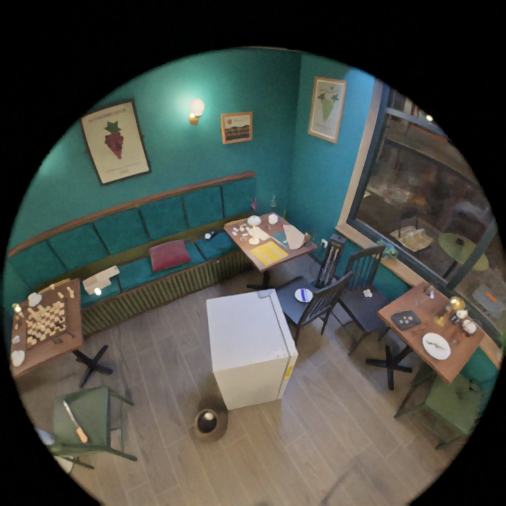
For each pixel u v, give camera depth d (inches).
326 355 81.88
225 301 54.64
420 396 71.24
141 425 65.64
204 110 68.52
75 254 75.27
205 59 55.88
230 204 96.41
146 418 67.08
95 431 48.45
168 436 64.03
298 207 110.76
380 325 69.12
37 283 73.12
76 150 56.78
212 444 63.08
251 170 93.88
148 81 53.58
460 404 52.10
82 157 59.29
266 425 66.75
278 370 50.39
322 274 96.68
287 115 83.55
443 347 50.83
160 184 78.87
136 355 81.02
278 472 58.52
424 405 54.31
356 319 71.18
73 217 69.73
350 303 74.79
